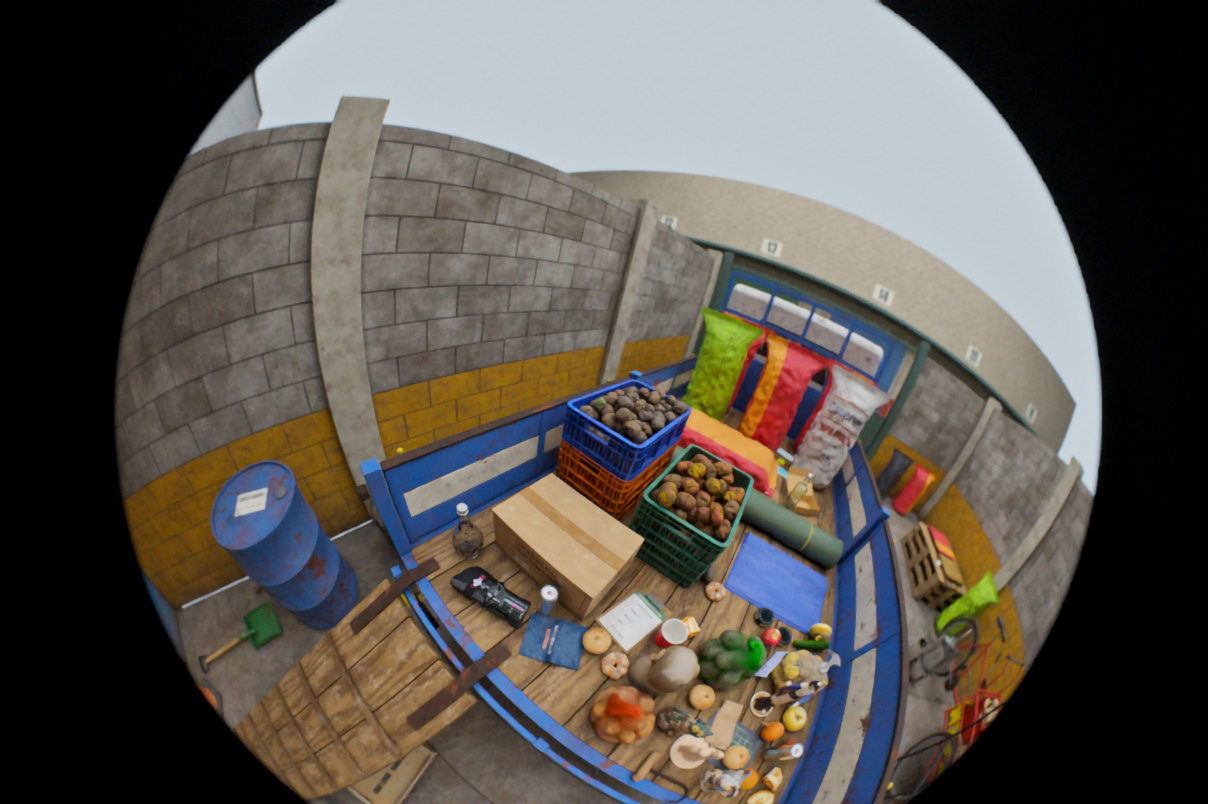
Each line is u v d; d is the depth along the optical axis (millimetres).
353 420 1226
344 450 1228
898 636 429
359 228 823
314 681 350
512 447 1116
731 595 975
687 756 399
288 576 617
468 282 1521
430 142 847
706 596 964
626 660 687
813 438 1740
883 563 776
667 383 2232
